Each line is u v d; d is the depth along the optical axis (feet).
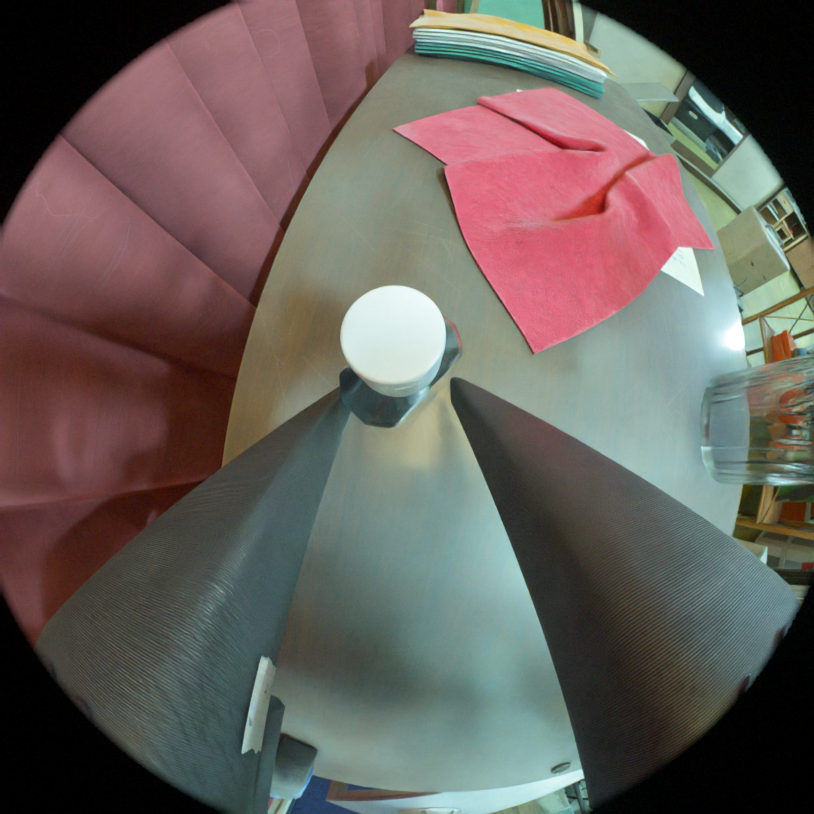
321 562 0.472
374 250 0.519
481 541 0.462
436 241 0.515
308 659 0.451
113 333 0.556
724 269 0.476
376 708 0.431
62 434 0.326
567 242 0.459
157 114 0.222
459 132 0.540
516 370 0.485
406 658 0.444
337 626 0.458
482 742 0.399
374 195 0.534
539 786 0.630
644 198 0.436
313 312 0.513
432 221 0.520
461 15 0.445
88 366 0.414
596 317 0.479
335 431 0.279
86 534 0.392
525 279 0.492
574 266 0.484
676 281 0.483
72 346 0.367
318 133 1.057
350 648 0.452
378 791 0.822
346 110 1.116
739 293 2.339
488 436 0.207
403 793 0.768
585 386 0.476
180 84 0.195
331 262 0.522
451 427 0.482
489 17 0.410
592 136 0.530
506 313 0.495
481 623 0.445
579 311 0.481
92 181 0.188
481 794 0.670
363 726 0.424
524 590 0.448
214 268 0.896
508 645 0.436
